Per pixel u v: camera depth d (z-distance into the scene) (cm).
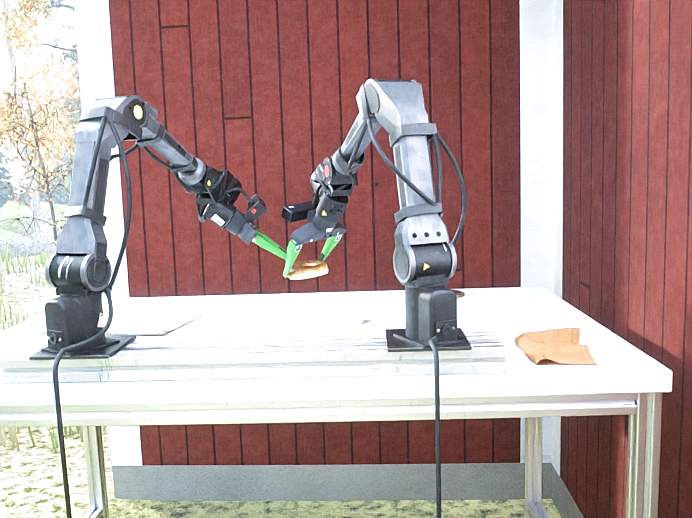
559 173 204.0
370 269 218.9
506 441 223.7
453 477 226.5
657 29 128.7
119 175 219.2
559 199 204.9
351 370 102.5
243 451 229.4
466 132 211.7
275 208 218.1
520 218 214.1
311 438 227.4
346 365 103.2
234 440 229.0
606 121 160.4
